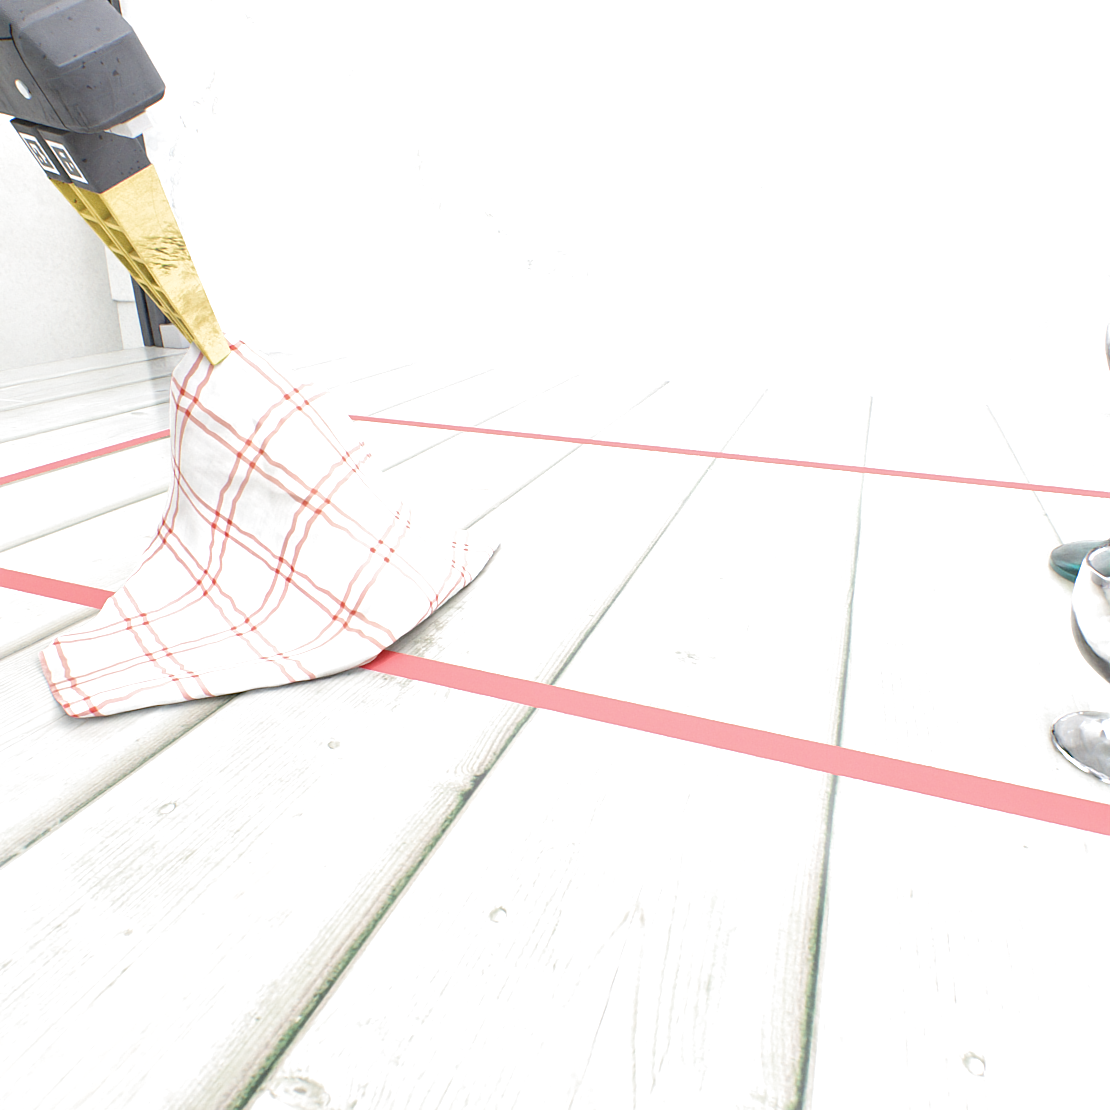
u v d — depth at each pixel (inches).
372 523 15.71
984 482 25.15
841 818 10.95
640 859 10.22
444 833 10.64
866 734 12.75
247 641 15.25
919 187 33.99
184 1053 7.81
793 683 14.14
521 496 23.64
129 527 21.09
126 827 10.71
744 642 15.51
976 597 17.44
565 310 41.59
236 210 46.56
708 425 32.00
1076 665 14.78
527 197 40.16
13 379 40.24
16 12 9.65
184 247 13.53
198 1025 8.09
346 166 43.08
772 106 34.86
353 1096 7.44
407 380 40.60
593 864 10.14
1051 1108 7.38
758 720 13.09
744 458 27.54
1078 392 34.63
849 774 11.81
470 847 10.40
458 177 41.07
